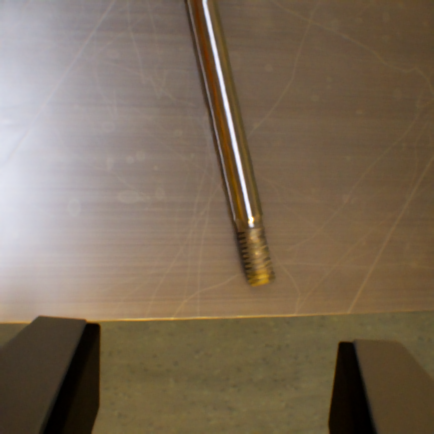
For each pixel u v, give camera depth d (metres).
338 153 0.258
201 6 0.241
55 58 0.238
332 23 0.259
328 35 0.258
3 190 0.233
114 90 0.242
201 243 0.247
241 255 0.249
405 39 0.265
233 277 0.249
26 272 0.234
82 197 0.238
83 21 0.240
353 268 0.258
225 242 0.248
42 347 0.110
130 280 0.241
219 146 0.245
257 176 0.251
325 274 0.256
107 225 0.240
